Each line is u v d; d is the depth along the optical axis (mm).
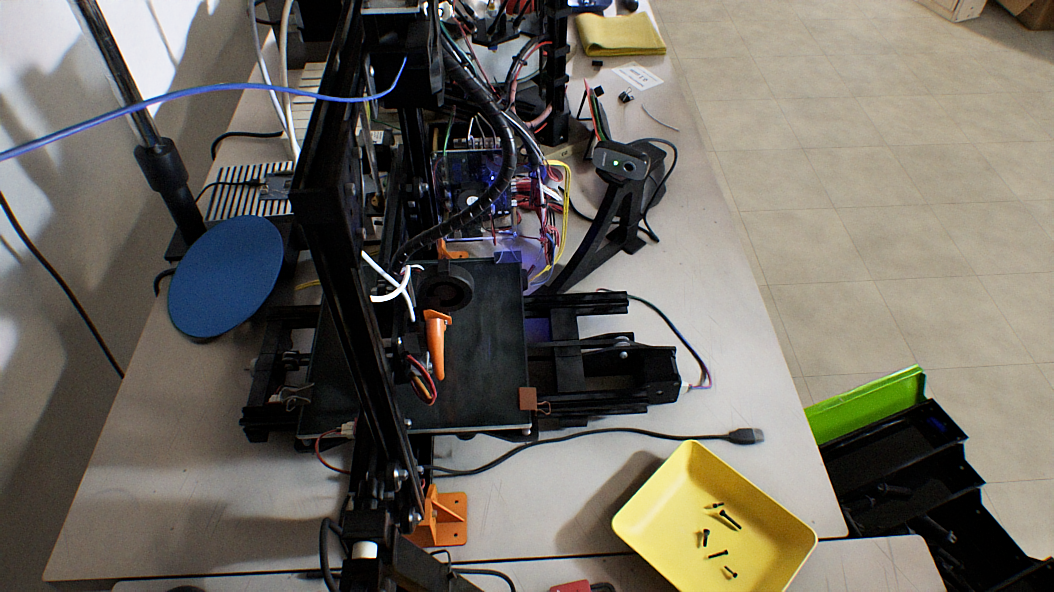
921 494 1343
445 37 640
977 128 2373
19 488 846
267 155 1044
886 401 1390
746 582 608
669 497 663
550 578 614
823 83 2573
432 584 395
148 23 1218
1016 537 1384
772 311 1805
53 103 946
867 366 1682
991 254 1947
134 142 1156
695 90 2538
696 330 808
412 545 387
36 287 896
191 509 659
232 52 1607
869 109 2453
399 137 1074
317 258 357
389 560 356
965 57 2709
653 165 806
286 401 743
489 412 644
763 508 640
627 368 753
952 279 1880
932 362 1688
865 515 1315
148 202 1195
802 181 2174
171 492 671
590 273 872
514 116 701
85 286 1003
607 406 687
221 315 795
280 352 730
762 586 601
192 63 1391
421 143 713
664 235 919
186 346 795
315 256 355
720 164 2234
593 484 676
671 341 797
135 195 1153
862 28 2872
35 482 876
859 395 1344
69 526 647
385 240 708
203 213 954
